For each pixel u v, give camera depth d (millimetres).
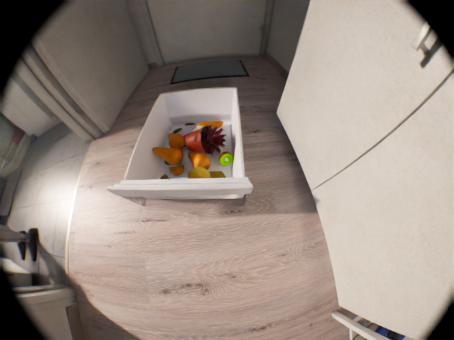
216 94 520
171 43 808
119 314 273
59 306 167
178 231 417
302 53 294
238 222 435
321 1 144
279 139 586
